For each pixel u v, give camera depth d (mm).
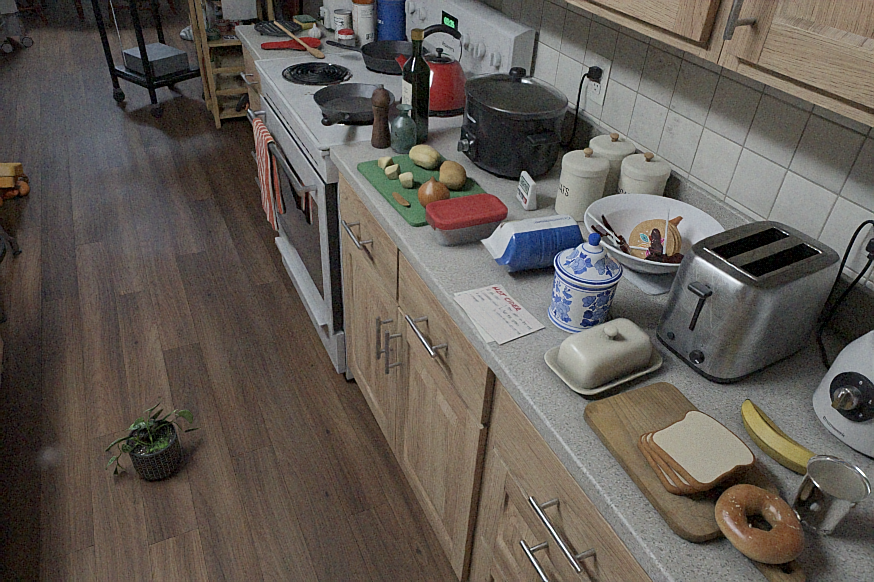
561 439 979
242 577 1747
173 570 1756
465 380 1301
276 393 2286
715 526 850
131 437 1943
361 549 1825
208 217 3215
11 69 4706
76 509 1892
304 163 1983
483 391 1232
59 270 2811
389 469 2046
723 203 1388
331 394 2293
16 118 4041
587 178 1436
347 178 1682
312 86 2134
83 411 2186
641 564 856
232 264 2903
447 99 1964
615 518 887
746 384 1092
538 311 1226
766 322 1021
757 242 1131
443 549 1688
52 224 3100
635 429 976
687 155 1467
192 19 3955
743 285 992
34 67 4763
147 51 4183
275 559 1791
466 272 1318
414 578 1764
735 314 1010
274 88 2101
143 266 2861
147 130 3997
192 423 2163
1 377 2296
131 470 2006
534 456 1099
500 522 1304
